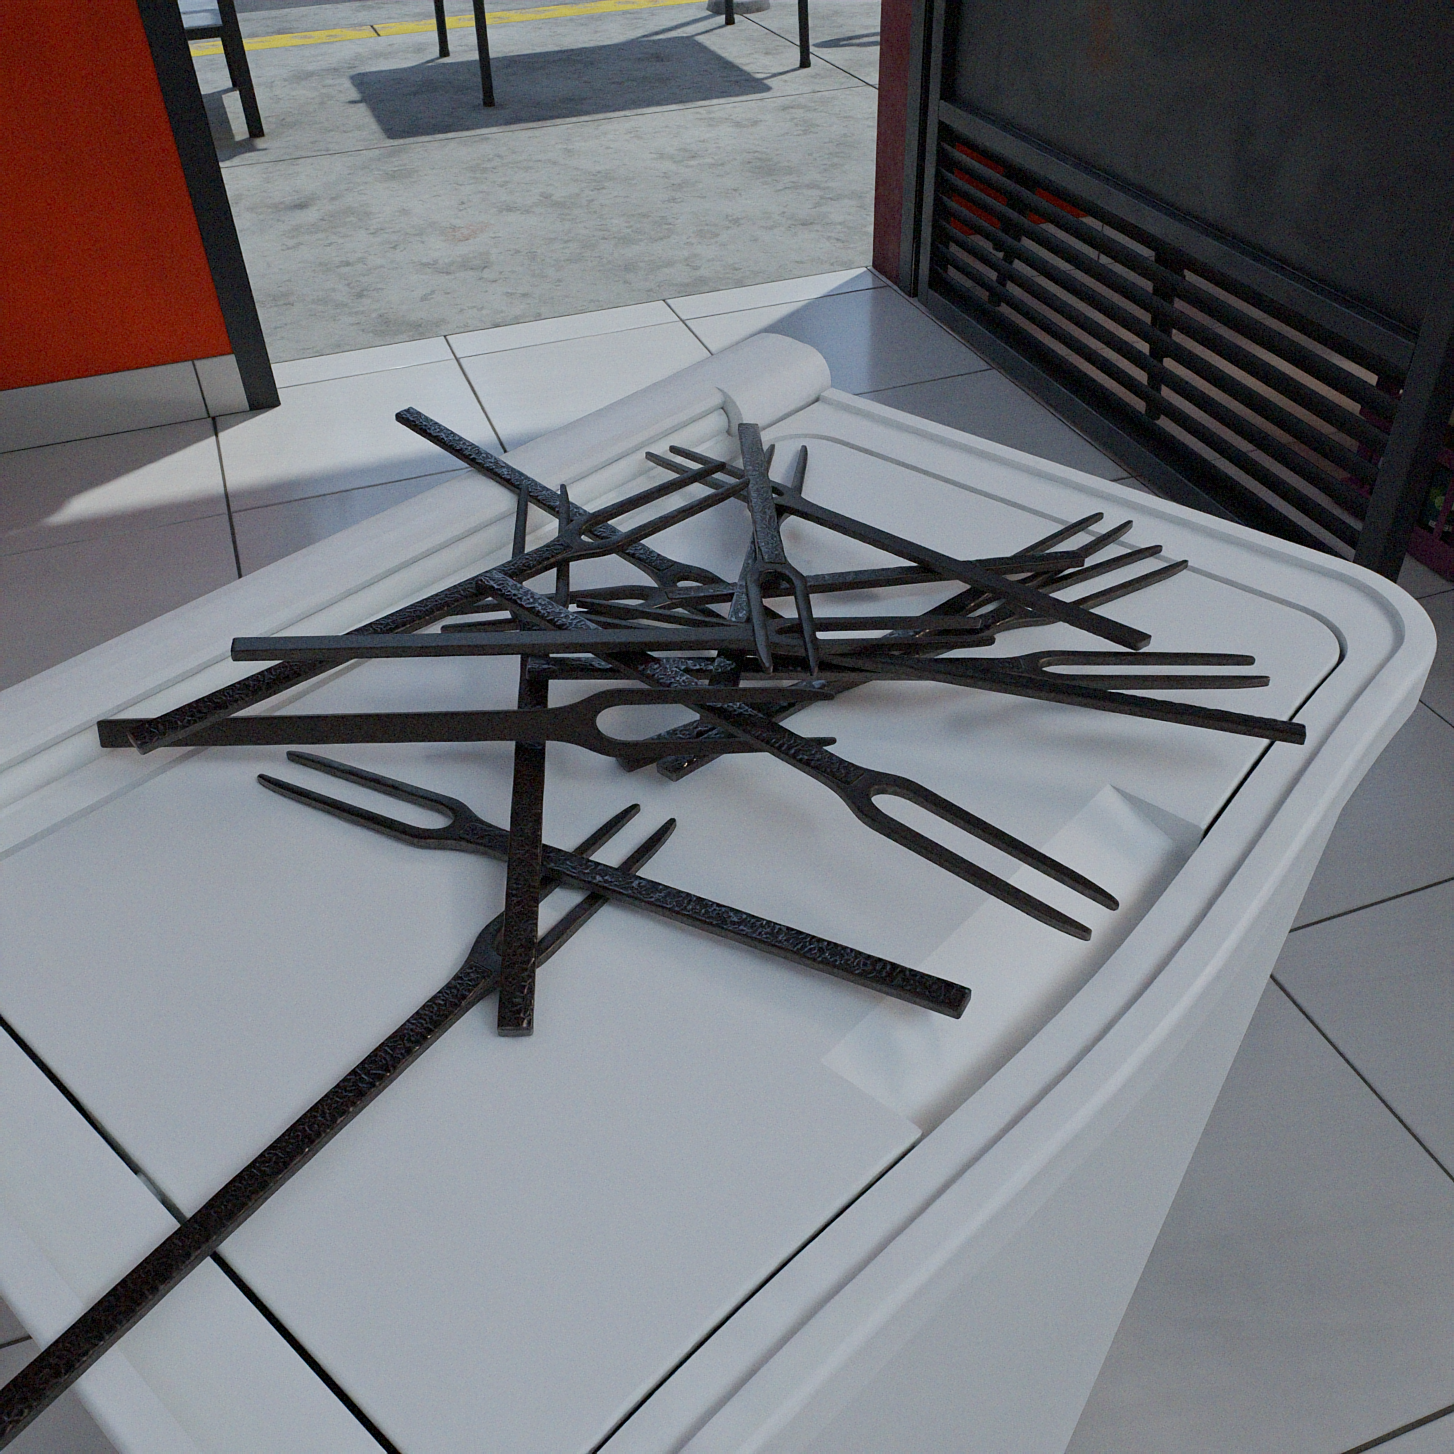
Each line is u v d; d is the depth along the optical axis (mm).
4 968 323
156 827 360
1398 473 1248
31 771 368
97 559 1572
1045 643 413
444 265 2284
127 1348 249
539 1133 283
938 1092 298
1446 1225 875
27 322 1709
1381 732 379
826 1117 284
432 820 359
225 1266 530
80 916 335
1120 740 377
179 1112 289
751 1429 231
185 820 362
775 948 309
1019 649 411
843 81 3141
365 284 2227
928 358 1938
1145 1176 451
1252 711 385
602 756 378
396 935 327
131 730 346
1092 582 439
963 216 1905
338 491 1683
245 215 2518
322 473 1720
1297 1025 1003
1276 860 334
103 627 1462
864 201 2477
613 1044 300
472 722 354
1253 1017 1010
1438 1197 891
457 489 462
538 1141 281
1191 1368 809
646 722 389
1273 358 1904
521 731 352
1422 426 1211
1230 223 1404
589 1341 248
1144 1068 294
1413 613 414
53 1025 309
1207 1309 837
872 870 340
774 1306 252
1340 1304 837
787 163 2668
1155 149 1487
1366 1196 893
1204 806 355
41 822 362
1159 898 345
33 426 1781
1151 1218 547
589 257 2294
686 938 324
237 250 1740
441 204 2534
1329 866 1130
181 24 1580
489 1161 278
